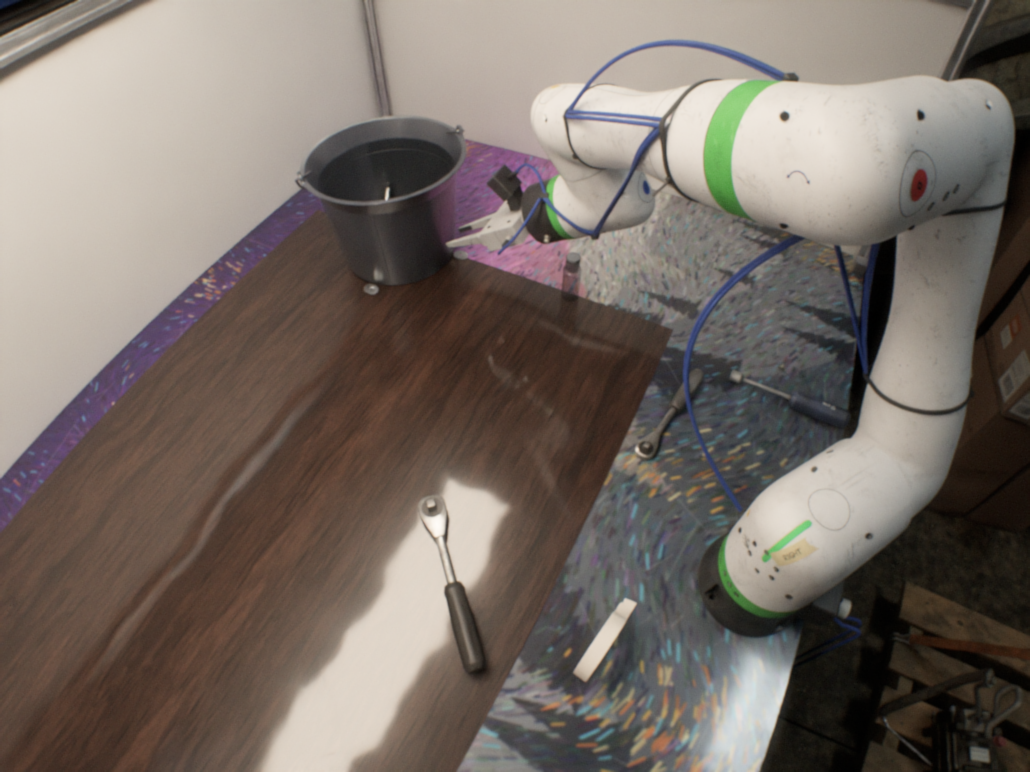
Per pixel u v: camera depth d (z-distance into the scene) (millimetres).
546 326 1054
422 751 637
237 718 656
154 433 929
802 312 1067
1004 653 1065
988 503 1554
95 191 878
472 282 1131
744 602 663
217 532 818
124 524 823
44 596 744
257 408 957
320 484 867
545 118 707
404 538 812
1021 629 1418
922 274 491
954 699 1324
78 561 782
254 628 731
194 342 1056
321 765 625
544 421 928
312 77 1238
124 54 816
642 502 838
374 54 1360
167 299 1119
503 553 795
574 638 721
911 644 1318
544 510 834
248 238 1249
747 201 439
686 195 534
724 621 711
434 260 1118
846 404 932
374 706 671
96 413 959
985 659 1380
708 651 701
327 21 1198
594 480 861
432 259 1111
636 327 1048
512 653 711
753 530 600
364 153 1138
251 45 1047
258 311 1101
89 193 868
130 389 990
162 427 936
